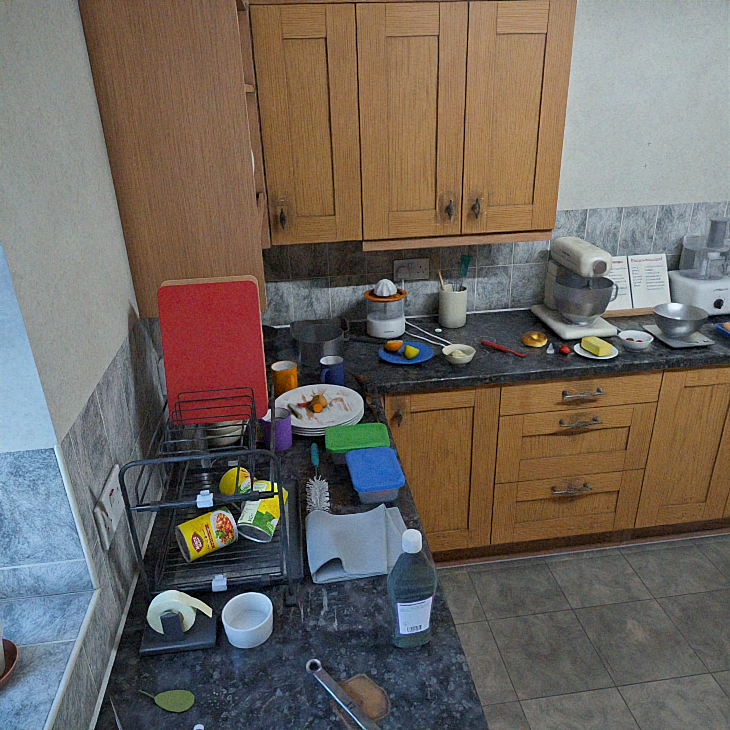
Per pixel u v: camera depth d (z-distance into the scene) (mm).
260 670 1035
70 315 1008
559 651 2128
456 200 2118
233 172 1345
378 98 1951
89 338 1090
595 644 2150
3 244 793
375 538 1309
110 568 1101
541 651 2130
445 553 2481
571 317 2310
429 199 2111
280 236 2088
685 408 2269
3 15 849
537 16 1915
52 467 928
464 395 2112
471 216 2148
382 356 2194
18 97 876
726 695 1959
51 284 939
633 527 2471
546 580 2433
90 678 965
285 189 2027
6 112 833
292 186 2026
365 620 1126
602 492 2383
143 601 1184
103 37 1209
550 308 2505
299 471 1572
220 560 1219
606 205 2510
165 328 1300
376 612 1142
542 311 2487
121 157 1302
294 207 2055
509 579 2444
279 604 1167
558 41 1953
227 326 1314
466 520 2350
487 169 2089
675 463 2372
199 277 1429
